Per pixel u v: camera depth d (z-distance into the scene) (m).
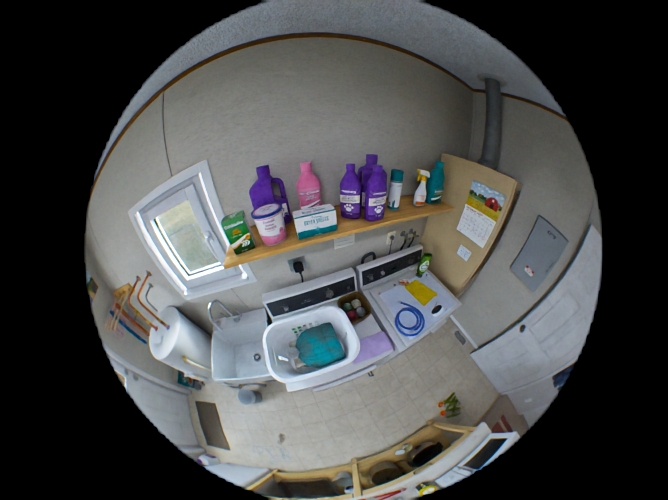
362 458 0.465
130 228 0.259
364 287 1.156
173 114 0.174
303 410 0.942
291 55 0.256
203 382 0.876
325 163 0.668
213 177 0.473
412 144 0.757
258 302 1.032
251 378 0.638
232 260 0.490
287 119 0.472
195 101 0.209
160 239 0.446
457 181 0.824
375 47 0.291
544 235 0.442
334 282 1.015
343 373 0.672
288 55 0.252
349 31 0.185
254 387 1.061
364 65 0.374
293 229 0.643
